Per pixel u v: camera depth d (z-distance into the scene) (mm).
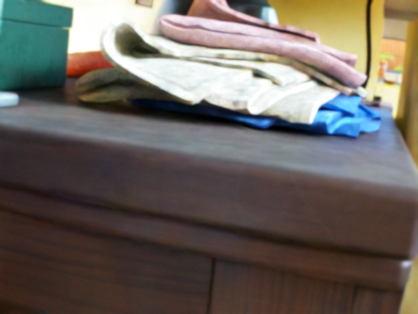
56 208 320
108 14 4889
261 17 650
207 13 514
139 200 286
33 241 346
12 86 477
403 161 325
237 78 417
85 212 315
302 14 10468
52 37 538
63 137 296
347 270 275
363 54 10240
